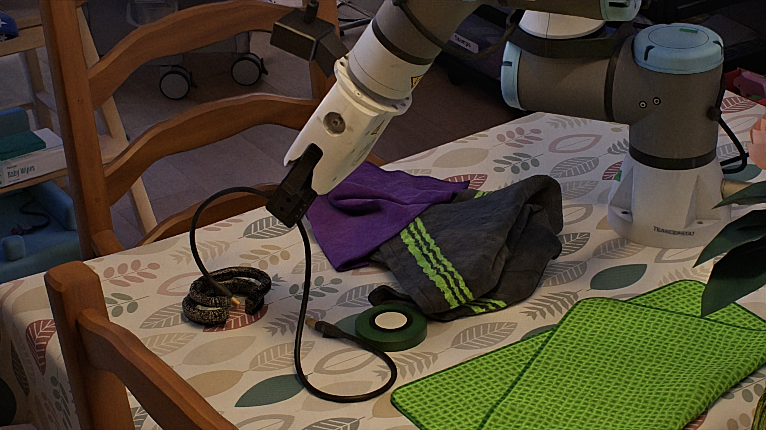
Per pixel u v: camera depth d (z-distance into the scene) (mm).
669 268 1690
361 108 1435
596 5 1416
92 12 3983
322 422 1472
